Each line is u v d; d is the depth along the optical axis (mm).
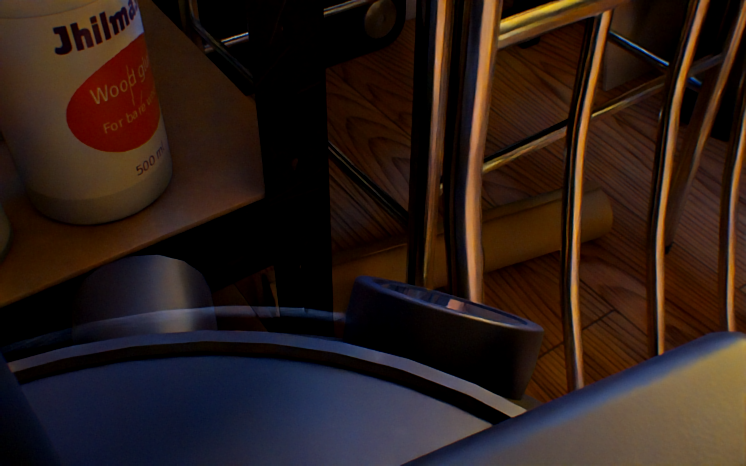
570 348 514
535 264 797
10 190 381
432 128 465
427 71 438
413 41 1140
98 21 299
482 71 338
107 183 346
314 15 329
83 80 308
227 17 942
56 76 302
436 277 732
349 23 1059
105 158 337
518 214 764
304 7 323
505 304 755
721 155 941
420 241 530
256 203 381
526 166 920
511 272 788
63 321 352
